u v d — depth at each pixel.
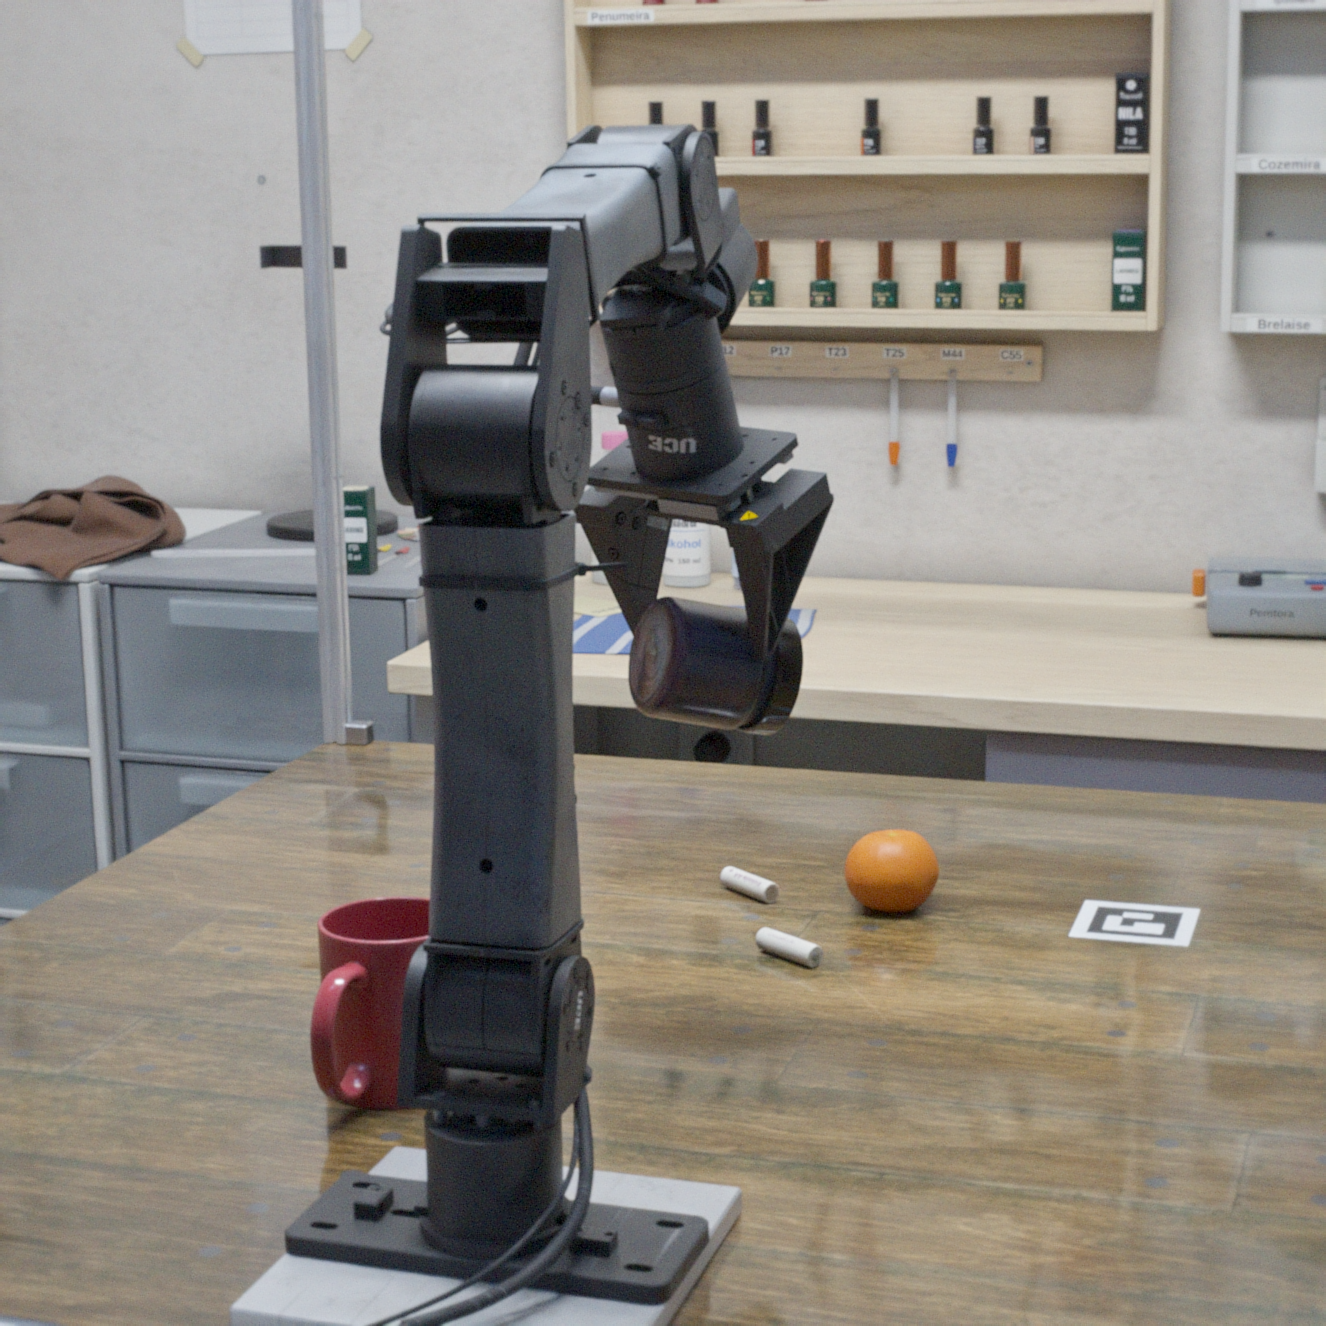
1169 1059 1.419
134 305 2.799
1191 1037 1.452
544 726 1.114
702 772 2.048
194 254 2.763
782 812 1.928
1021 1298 1.138
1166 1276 1.157
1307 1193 1.241
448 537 1.096
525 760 1.118
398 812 1.945
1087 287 2.459
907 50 2.464
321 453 2.106
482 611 1.104
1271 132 2.374
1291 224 2.387
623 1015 1.503
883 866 1.663
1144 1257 1.176
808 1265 1.175
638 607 1.436
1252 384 2.441
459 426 1.078
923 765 2.628
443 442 1.081
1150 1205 1.232
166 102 2.734
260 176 2.718
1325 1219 1.212
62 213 2.802
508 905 1.123
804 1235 1.206
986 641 2.292
